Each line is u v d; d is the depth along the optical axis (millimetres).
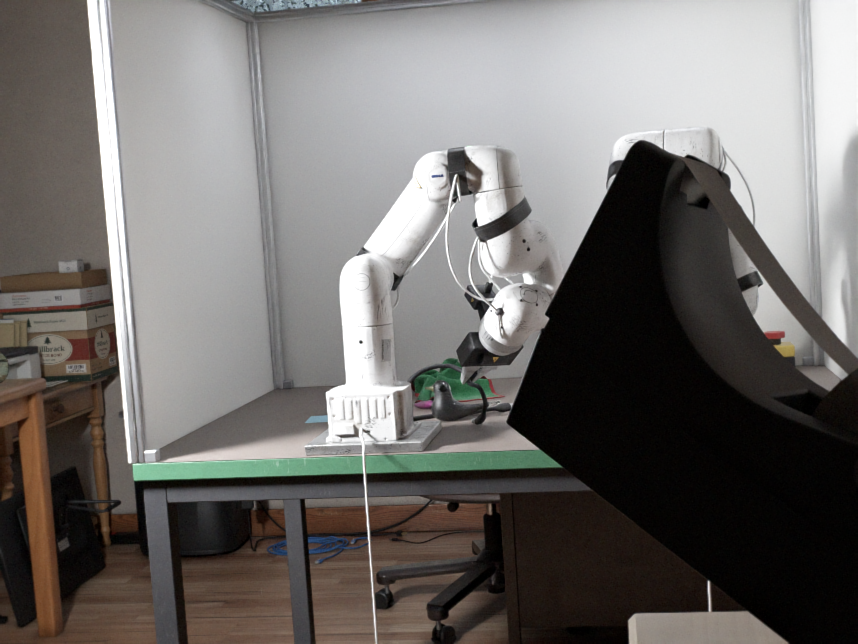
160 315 2104
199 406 2266
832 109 2267
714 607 2744
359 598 3771
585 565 2775
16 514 3825
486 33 2600
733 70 2528
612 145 2581
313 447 1919
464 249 2651
